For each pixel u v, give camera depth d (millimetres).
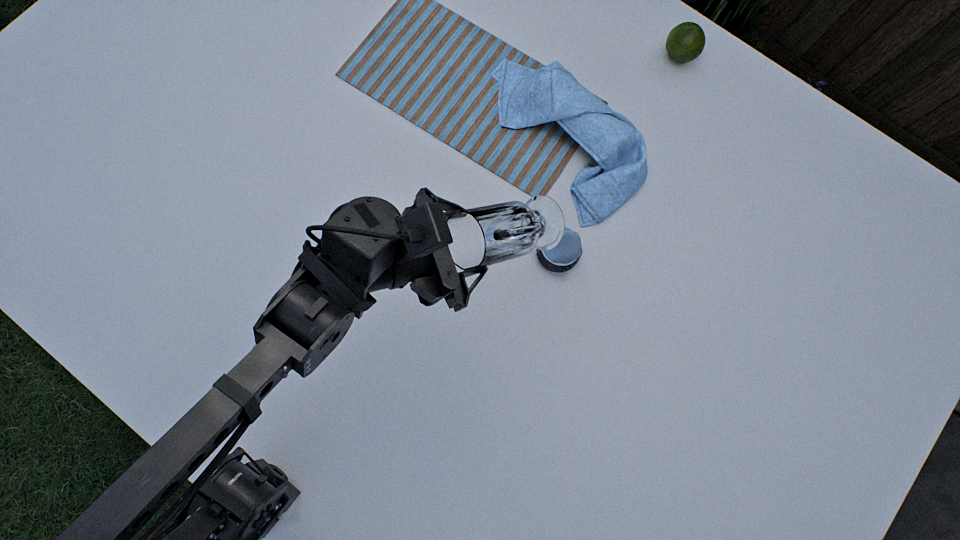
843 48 1662
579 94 948
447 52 1040
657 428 890
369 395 886
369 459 862
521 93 989
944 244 986
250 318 909
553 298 936
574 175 993
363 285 537
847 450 893
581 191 965
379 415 879
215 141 983
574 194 979
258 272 928
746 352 926
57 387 1598
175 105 997
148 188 957
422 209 508
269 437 865
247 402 469
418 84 1021
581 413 892
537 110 975
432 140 999
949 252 983
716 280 955
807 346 932
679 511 861
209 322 905
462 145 995
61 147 970
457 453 870
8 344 1623
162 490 420
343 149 989
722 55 1065
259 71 1020
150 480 419
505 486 860
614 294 942
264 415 873
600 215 963
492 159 990
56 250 925
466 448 872
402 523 842
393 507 847
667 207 984
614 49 1060
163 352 890
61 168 960
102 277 916
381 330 912
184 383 880
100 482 1541
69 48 1017
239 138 986
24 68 1004
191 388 878
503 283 939
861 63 1665
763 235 978
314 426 871
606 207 963
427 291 604
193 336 898
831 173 1012
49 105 988
